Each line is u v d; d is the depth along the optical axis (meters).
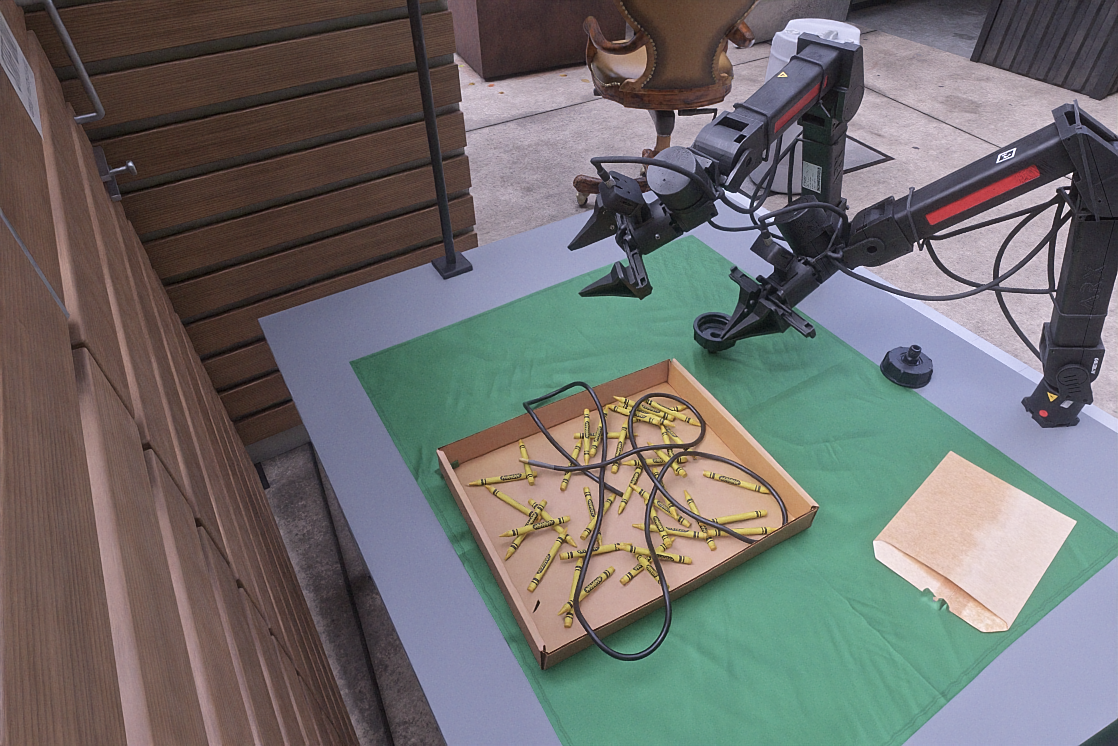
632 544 0.837
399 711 1.482
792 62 0.906
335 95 1.501
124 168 1.193
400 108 1.596
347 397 1.039
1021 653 0.734
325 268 1.732
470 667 0.732
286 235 1.626
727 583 0.799
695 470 0.920
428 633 0.761
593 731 0.682
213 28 1.308
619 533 0.849
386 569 0.821
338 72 1.476
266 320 1.183
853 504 0.879
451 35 1.562
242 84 1.390
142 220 1.437
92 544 0.335
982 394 1.023
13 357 0.339
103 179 1.133
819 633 0.753
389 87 1.554
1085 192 0.753
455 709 0.700
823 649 0.739
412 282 1.260
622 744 0.672
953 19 5.026
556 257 1.314
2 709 0.202
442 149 1.715
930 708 0.693
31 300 0.415
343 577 1.725
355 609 1.665
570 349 1.112
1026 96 3.944
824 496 0.889
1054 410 0.953
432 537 0.853
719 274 1.262
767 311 0.932
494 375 1.069
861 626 0.758
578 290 1.232
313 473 1.974
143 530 0.440
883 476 0.911
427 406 1.021
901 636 0.749
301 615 1.295
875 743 0.669
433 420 1.000
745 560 0.816
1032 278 2.624
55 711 0.230
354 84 1.521
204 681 0.436
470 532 0.856
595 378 1.061
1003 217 0.868
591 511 0.864
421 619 0.773
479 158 3.464
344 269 1.786
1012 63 4.197
